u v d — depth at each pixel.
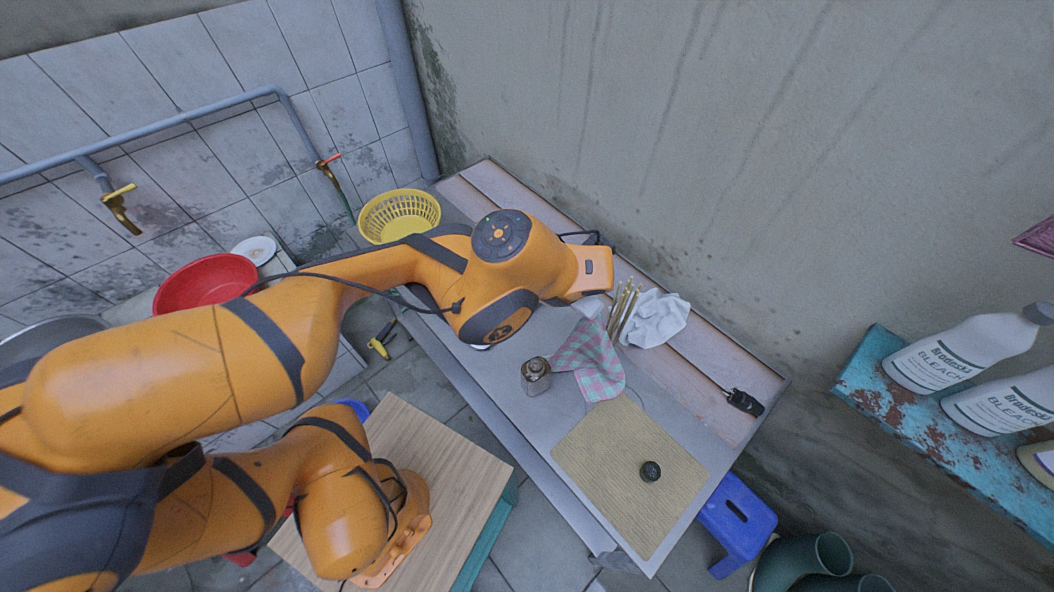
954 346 0.593
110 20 1.032
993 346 0.554
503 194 1.356
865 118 0.600
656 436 0.893
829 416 0.988
